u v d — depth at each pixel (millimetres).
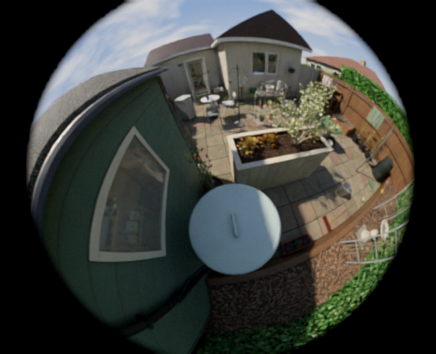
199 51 3297
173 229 741
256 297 740
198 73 6275
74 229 119
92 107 162
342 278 471
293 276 810
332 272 622
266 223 516
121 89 268
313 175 1899
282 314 478
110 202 1138
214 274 1114
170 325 194
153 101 750
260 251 445
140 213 1694
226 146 2660
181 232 850
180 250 735
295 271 846
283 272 884
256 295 755
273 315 504
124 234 1270
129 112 466
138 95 544
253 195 621
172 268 538
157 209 1950
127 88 299
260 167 1227
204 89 5980
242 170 1218
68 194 132
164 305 258
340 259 681
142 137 582
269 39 1807
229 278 938
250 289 825
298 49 2029
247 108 3695
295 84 3391
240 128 3013
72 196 145
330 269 663
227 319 566
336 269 616
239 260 434
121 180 1701
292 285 733
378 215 665
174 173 1024
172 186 917
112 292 120
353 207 1286
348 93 1838
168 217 726
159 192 2167
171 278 478
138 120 557
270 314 529
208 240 505
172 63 3523
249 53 2448
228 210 576
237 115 3458
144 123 620
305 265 851
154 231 1700
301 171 1564
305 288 641
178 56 3303
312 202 1614
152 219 1838
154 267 402
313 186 1773
